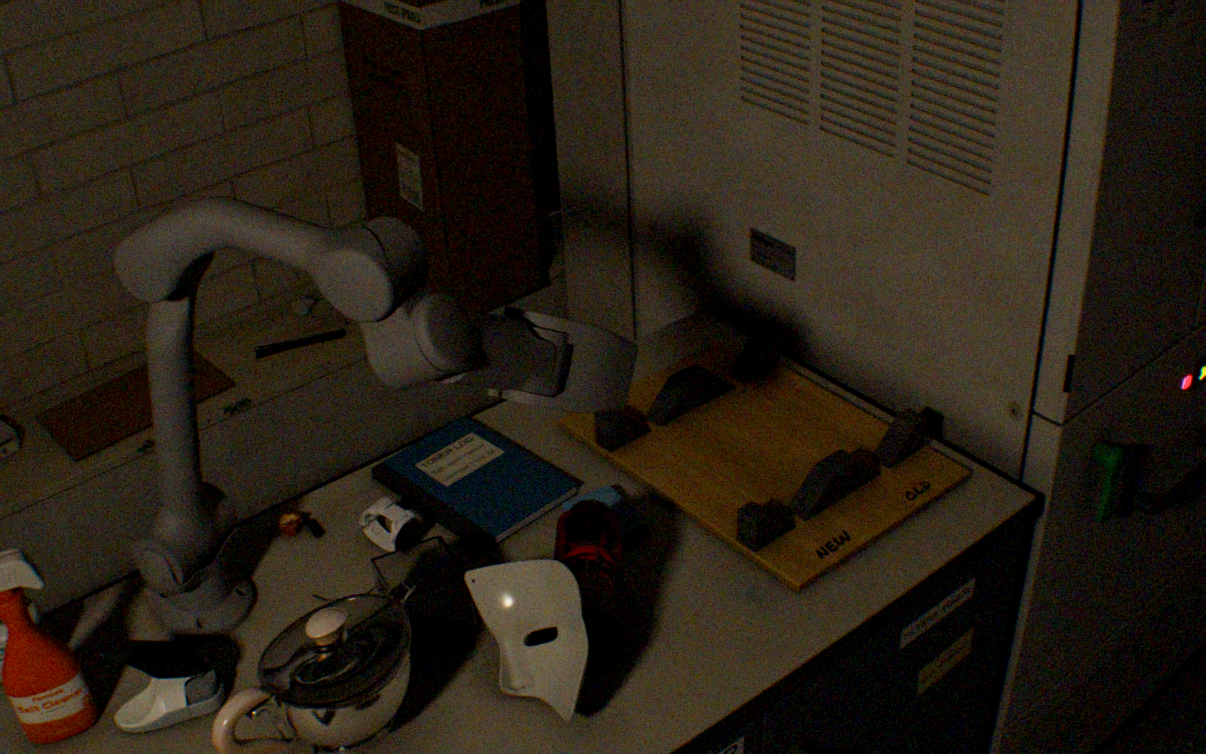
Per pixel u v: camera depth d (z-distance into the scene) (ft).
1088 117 4.223
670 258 6.446
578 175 6.807
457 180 9.462
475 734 4.103
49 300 9.116
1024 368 4.880
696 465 5.157
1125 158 4.359
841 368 5.742
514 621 4.274
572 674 4.097
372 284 3.382
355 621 4.011
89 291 9.300
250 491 9.679
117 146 8.984
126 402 9.300
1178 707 7.608
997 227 4.726
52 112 8.561
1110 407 5.083
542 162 11.531
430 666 4.368
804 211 5.544
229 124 9.486
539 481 5.116
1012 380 4.953
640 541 4.855
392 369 3.526
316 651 3.901
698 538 4.850
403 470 5.222
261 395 9.353
